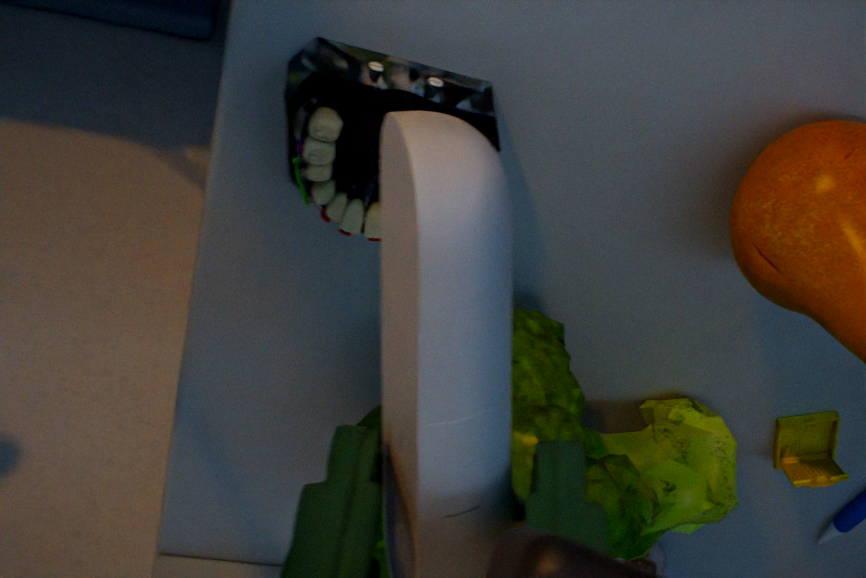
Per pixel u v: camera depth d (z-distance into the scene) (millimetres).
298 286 471
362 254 460
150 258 780
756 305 490
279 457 554
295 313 482
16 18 928
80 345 714
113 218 798
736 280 479
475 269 219
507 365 243
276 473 563
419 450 238
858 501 592
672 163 432
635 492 464
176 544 605
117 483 652
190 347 495
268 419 532
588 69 401
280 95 403
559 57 397
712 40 394
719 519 503
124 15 944
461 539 255
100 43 933
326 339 495
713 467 500
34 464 647
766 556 637
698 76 405
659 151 428
